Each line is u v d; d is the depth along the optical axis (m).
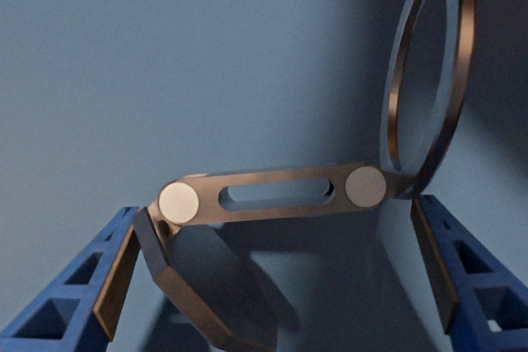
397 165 0.109
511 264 0.229
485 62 0.253
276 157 0.179
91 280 0.086
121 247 0.095
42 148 0.143
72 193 0.144
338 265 0.182
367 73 0.209
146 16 0.167
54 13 0.152
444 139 0.078
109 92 0.156
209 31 0.178
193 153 0.165
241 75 0.180
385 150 0.117
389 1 0.227
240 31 0.184
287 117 0.185
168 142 0.161
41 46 0.148
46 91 0.146
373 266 0.189
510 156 0.246
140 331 0.144
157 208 0.103
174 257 0.090
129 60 0.161
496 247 0.226
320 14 0.204
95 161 0.149
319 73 0.197
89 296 0.082
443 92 0.076
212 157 0.168
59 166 0.144
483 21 0.262
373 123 0.205
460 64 0.073
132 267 0.098
